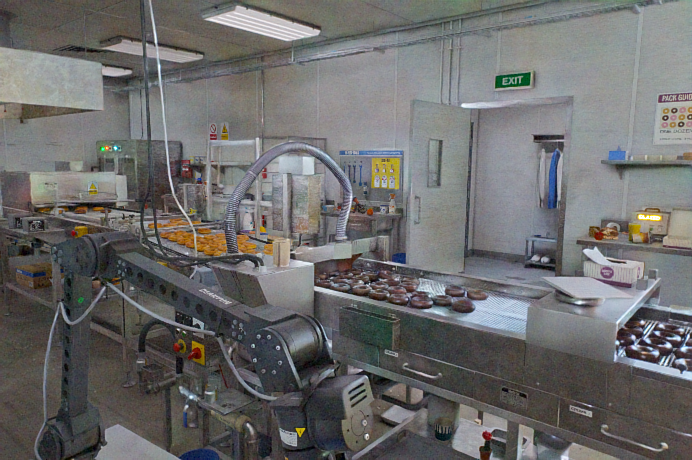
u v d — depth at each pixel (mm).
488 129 7749
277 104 7093
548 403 1513
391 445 2236
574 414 1467
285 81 6949
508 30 4918
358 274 2554
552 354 1492
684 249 3519
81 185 4395
